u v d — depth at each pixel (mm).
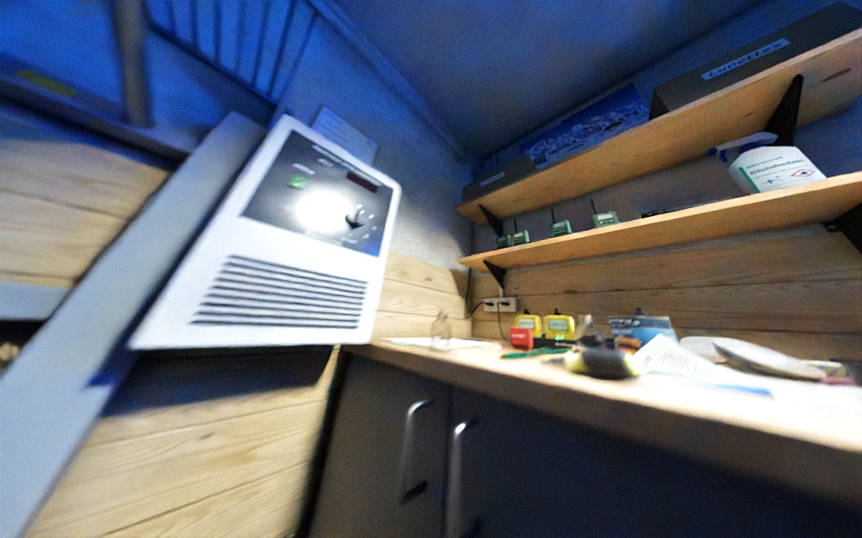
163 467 325
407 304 755
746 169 498
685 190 664
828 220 472
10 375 224
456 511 215
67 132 334
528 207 996
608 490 178
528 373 240
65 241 310
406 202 884
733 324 511
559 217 916
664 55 855
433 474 285
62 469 245
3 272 275
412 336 737
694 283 578
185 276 279
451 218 1116
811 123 544
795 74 450
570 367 257
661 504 158
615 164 715
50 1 351
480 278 1082
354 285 447
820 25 446
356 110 799
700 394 193
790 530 126
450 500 218
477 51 878
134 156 378
